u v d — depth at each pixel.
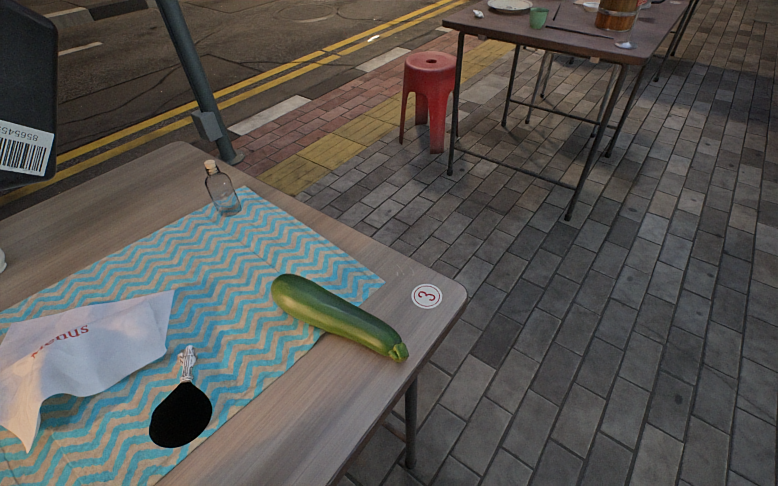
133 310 0.499
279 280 0.493
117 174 0.767
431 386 1.219
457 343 1.326
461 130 2.374
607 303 1.441
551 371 1.249
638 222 1.759
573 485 1.021
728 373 1.237
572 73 2.990
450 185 1.973
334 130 2.402
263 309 0.527
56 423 0.422
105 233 0.644
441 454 1.079
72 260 0.601
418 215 1.810
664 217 1.781
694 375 1.233
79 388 0.433
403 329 0.505
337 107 2.618
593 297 1.457
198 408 0.421
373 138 2.316
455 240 1.690
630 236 1.691
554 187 1.954
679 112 2.508
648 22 1.431
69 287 0.559
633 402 1.175
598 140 1.470
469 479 1.034
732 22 3.852
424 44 3.498
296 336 0.496
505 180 1.997
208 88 1.879
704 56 3.205
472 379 1.233
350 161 2.142
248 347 0.486
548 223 1.759
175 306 0.533
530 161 2.122
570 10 1.560
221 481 0.383
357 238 0.628
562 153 2.174
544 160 2.126
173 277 0.570
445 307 0.529
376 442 1.103
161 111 2.599
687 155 2.146
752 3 4.339
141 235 0.640
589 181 1.984
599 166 2.079
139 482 0.381
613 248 1.640
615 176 2.016
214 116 1.953
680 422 1.132
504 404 1.175
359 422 0.421
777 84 2.798
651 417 1.144
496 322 1.383
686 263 1.577
